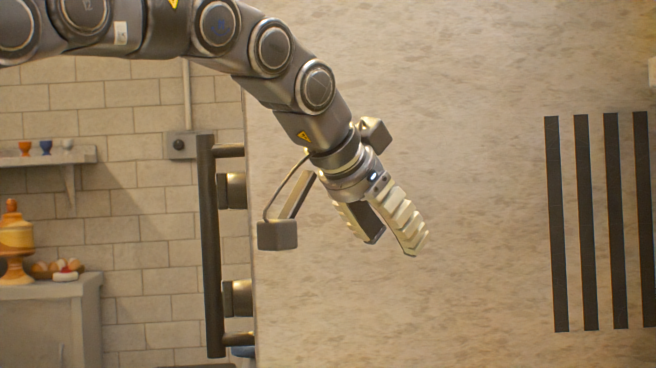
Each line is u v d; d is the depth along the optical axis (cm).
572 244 118.7
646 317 119.1
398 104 117.8
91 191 431.2
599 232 118.8
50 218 430.6
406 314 118.1
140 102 431.6
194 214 432.9
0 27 68.6
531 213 118.5
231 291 124.3
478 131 118.2
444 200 118.1
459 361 118.3
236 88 433.1
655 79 111.1
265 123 117.3
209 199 135.0
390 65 117.7
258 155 117.3
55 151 429.1
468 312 118.3
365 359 117.9
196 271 433.1
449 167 118.1
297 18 117.3
